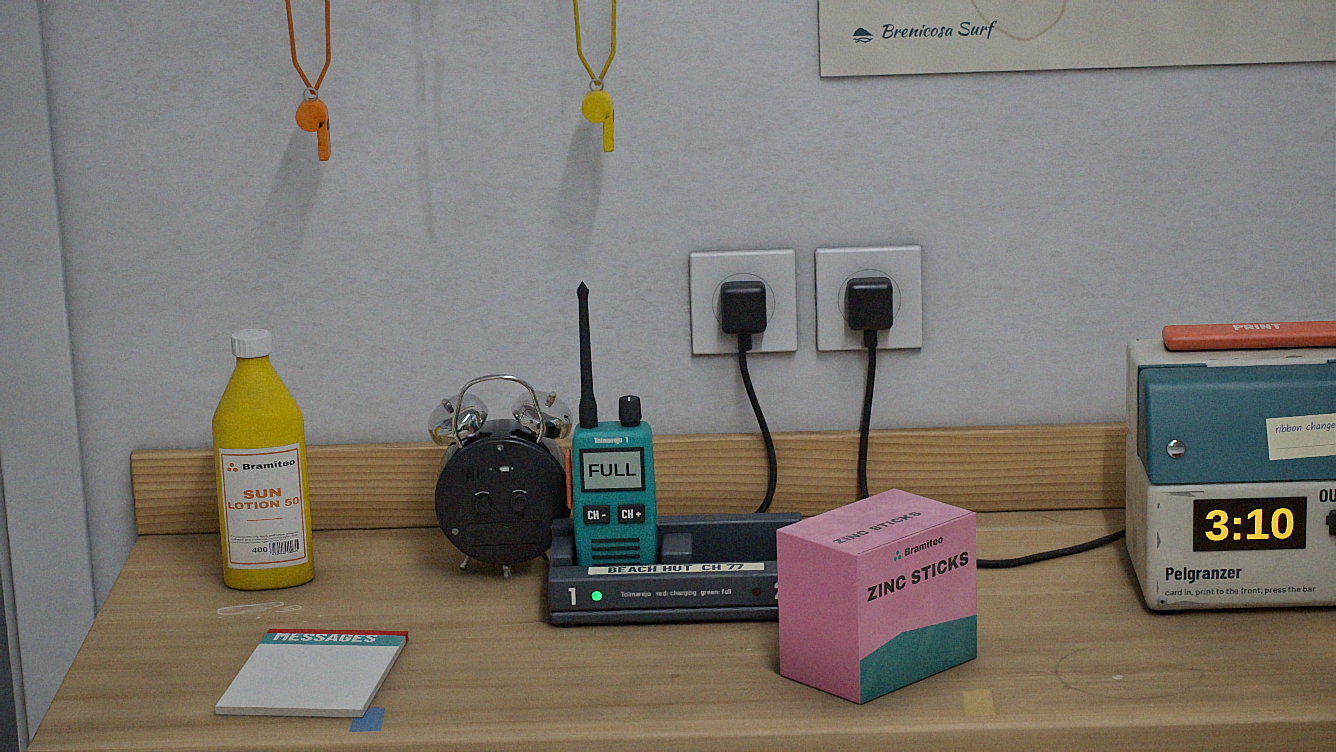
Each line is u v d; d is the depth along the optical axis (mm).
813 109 2498
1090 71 2485
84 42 2493
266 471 2435
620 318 2551
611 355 2560
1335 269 2528
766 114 2500
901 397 2566
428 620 2390
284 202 2528
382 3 2480
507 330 2556
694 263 2527
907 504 2268
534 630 2362
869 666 2201
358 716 2213
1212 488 2311
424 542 2557
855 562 2174
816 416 2572
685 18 2479
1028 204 2517
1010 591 2405
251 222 2533
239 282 2548
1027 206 2518
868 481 2570
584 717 2201
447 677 2280
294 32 2488
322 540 2570
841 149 2507
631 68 2491
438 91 2500
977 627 2336
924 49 2478
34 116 2497
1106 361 2554
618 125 2505
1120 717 2168
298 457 2442
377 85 2499
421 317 2554
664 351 2558
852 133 2503
